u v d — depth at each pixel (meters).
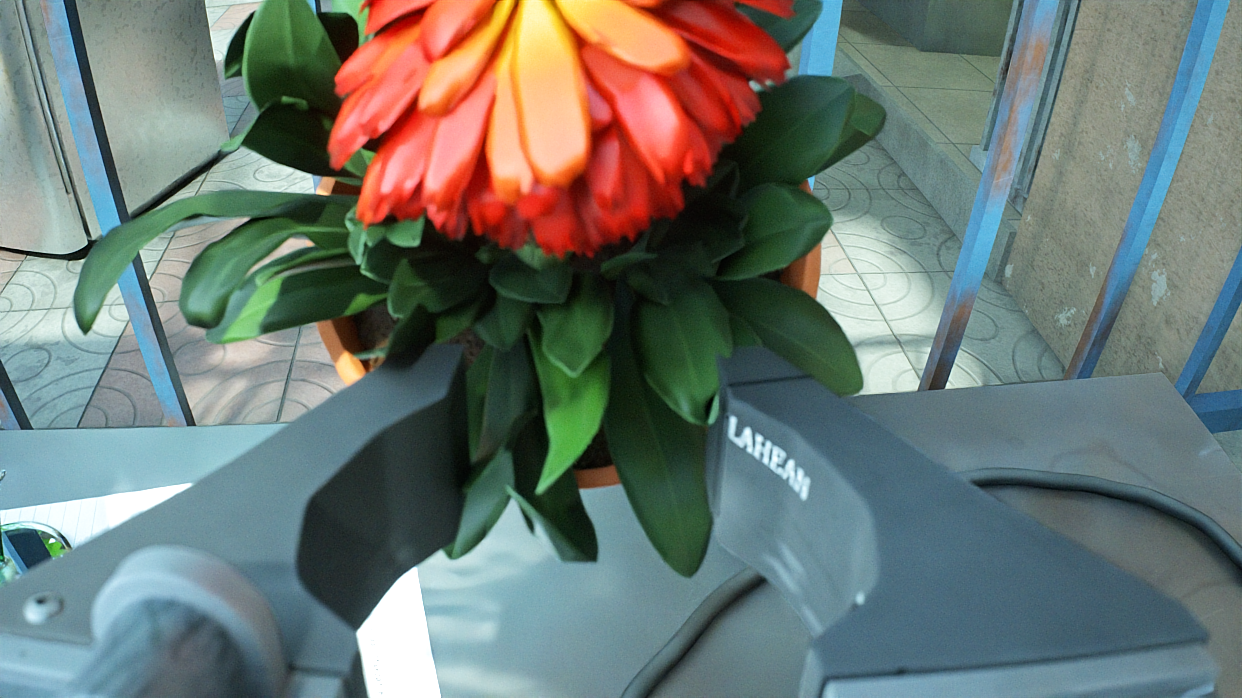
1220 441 0.760
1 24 1.514
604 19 0.099
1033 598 0.079
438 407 0.124
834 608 0.106
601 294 0.145
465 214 0.119
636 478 0.166
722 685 0.320
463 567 0.365
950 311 0.569
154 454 0.411
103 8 1.753
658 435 0.172
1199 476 0.402
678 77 0.115
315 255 0.142
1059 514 0.386
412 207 0.113
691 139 0.110
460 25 0.104
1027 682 0.068
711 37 0.113
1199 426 0.434
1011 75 0.468
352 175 0.177
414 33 0.112
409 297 0.153
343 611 0.108
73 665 0.069
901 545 0.089
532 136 0.098
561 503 0.157
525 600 0.352
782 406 0.122
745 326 0.161
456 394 0.134
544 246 0.113
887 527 0.092
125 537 0.088
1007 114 0.477
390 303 0.150
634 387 0.178
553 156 0.097
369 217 0.116
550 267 0.145
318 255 0.143
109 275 0.144
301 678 0.071
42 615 0.073
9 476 0.393
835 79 0.166
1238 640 0.319
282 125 0.155
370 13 0.121
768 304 0.178
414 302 0.152
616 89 0.101
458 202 0.112
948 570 0.084
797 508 0.115
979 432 0.433
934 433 0.432
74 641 0.071
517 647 0.333
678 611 0.348
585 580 0.360
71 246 1.864
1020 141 0.485
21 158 1.709
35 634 0.071
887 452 0.108
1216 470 0.405
